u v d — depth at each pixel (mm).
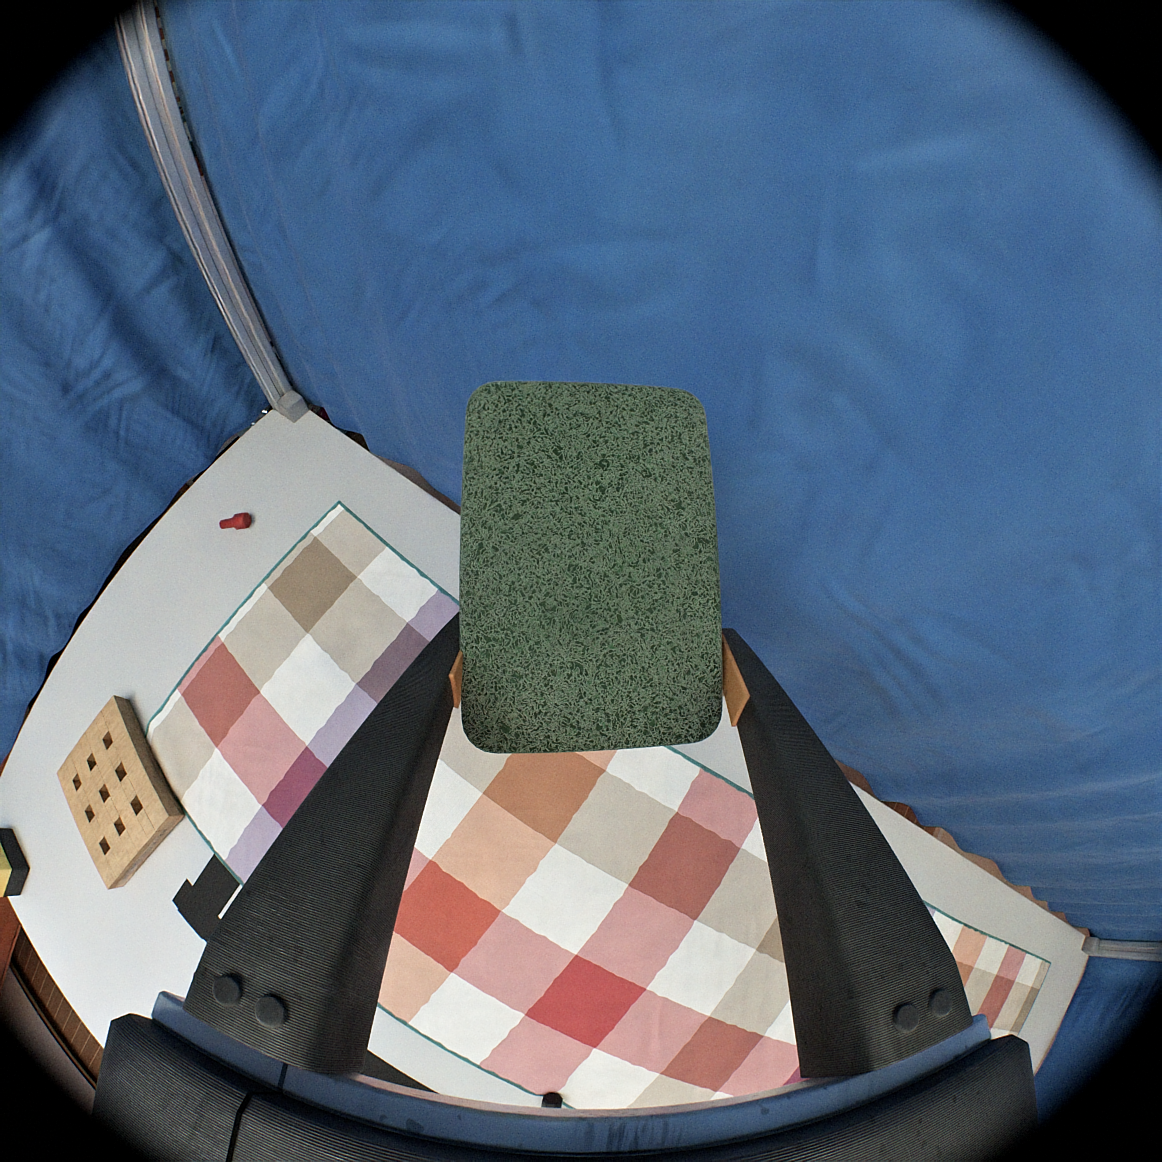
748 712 91
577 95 91
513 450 106
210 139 161
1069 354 62
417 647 377
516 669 100
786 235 102
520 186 134
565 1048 241
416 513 432
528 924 291
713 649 105
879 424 135
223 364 379
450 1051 229
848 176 74
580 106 94
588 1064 234
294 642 365
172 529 396
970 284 77
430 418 331
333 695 350
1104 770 124
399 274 212
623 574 105
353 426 459
